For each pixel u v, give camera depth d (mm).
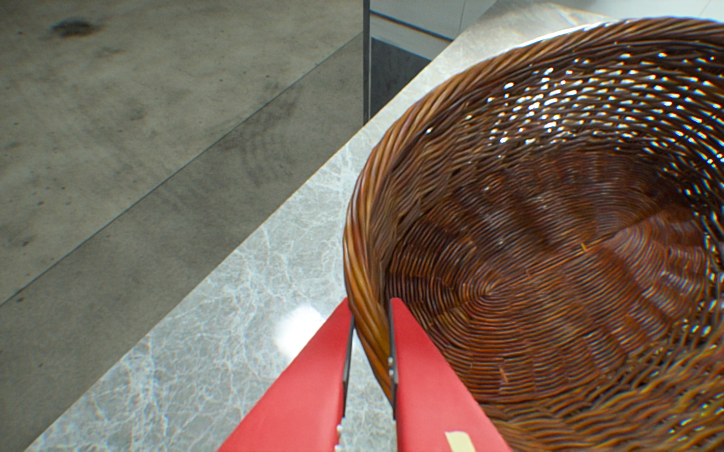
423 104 208
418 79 691
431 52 1340
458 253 304
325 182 532
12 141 1876
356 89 2154
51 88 2157
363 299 169
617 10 936
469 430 104
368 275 174
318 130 1930
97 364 1211
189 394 361
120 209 1607
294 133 1915
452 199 321
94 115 2004
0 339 1261
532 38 785
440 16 1236
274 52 2404
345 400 127
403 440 102
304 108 2044
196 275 1411
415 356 137
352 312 168
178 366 377
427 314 283
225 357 382
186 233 1530
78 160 1792
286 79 2216
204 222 1565
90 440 337
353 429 342
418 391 119
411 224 309
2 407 1134
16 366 1207
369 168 190
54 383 1176
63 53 2394
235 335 396
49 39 2504
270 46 2450
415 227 306
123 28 2599
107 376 371
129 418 348
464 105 236
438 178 287
